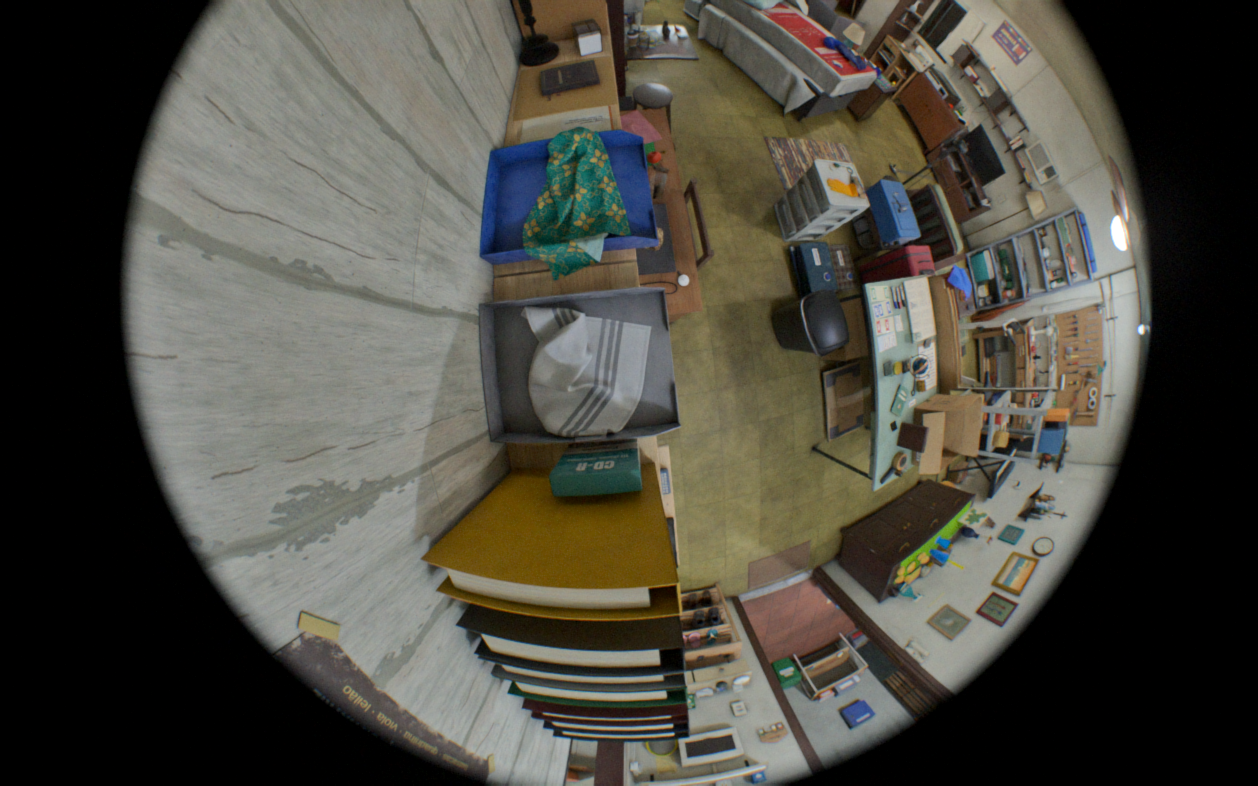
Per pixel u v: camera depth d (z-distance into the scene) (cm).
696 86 244.0
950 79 162.5
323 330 15.2
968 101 150.0
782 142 231.7
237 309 6.3
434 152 33.7
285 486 6.6
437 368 32.8
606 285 54.9
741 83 247.8
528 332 52.5
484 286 50.7
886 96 203.4
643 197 58.1
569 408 48.5
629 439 48.3
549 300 50.6
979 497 100.3
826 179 148.6
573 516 30.6
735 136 231.2
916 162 241.0
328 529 8.5
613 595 17.5
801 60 189.9
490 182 54.2
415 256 30.5
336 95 13.5
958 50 116.8
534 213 57.0
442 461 28.6
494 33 47.7
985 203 163.7
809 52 176.7
